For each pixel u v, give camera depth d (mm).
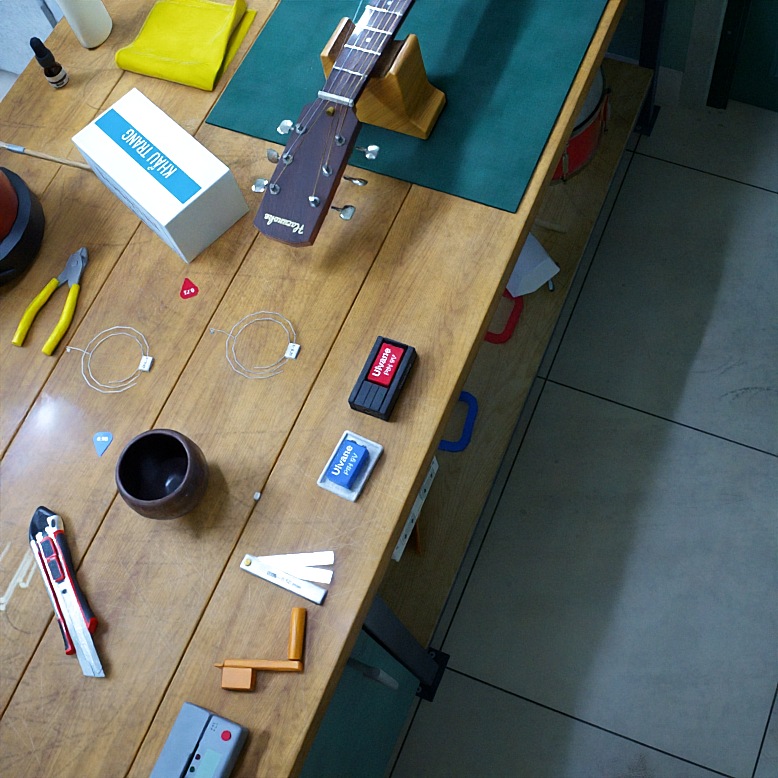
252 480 1018
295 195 1059
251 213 1164
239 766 894
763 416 1920
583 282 2074
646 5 1909
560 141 1185
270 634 947
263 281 1122
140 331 1103
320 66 1253
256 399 1058
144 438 964
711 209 2134
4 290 1139
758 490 1856
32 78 1284
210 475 1023
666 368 1977
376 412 1020
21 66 2269
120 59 1258
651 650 1740
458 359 1064
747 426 1913
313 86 1239
